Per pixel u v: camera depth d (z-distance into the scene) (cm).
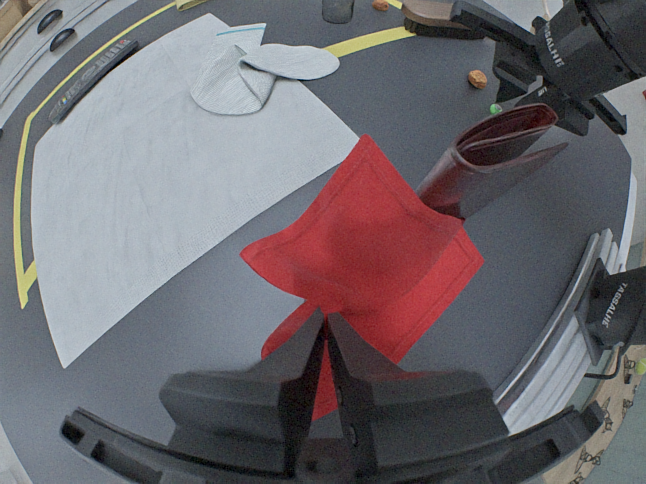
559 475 25.5
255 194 17.8
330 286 12.0
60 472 9.5
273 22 24.2
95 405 13.3
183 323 15.6
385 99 20.4
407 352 15.2
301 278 12.6
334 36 23.2
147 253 16.7
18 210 18.0
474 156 7.7
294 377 6.0
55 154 19.8
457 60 22.8
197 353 15.1
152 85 21.5
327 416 14.1
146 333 15.3
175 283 16.3
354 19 24.5
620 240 17.2
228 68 19.6
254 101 19.8
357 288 14.3
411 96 20.6
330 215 14.2
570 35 5.4
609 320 9.5
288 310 15.9
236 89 20.2
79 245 16.8
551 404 10.8
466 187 7.8
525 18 54.1
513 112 7.5
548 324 14.8
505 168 7.0
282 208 17.7
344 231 13.7
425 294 16.1
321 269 15.0
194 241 17.0
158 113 20.1
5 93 24.8
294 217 17.5
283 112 19.8
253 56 18.9
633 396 27.3
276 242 15.2
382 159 10.5
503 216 17.7
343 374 7.5
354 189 12.4
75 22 30.4
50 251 16.6
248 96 19.9
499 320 15.6
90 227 17.2
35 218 17.5
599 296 11.1
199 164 18.5
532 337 15.1
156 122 19.8
